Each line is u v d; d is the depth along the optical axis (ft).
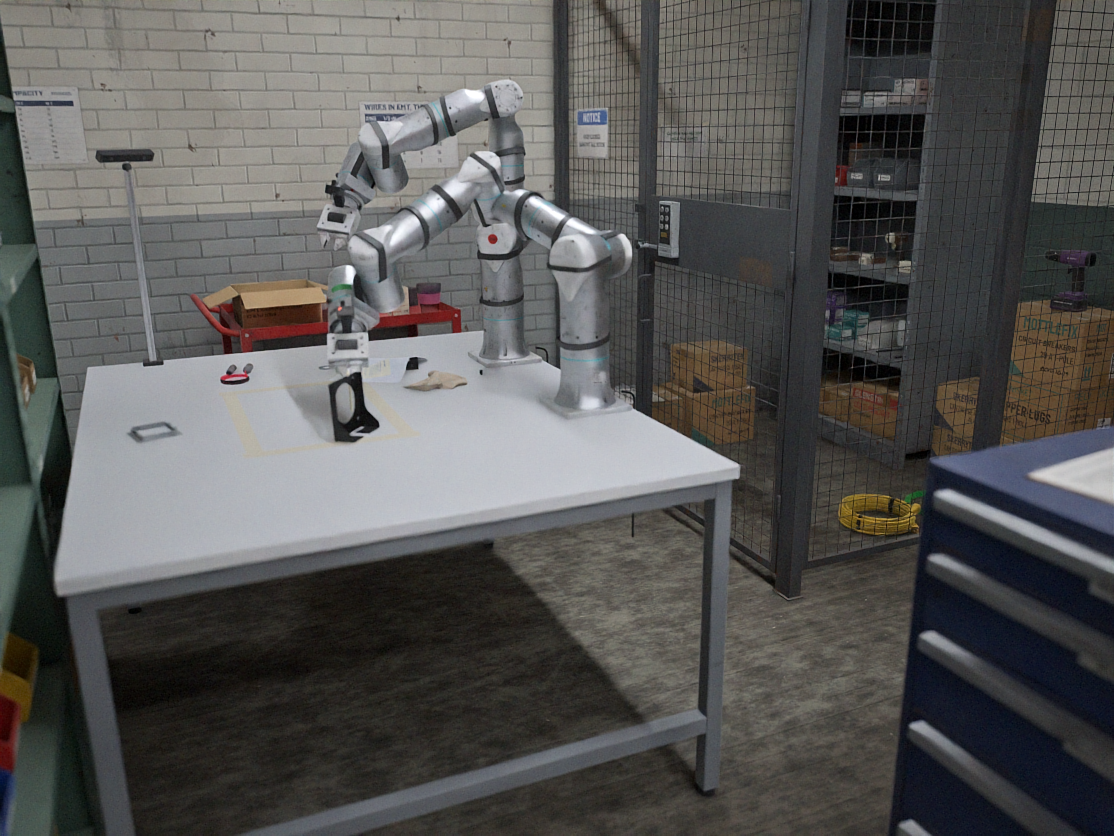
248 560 5.426
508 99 8.944
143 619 10.235
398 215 7.951
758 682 8.948
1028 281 13.731
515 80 14.136
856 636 9.740
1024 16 9.832
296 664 9.334
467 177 8.123
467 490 6.248
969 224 13.796
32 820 4.837
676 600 10.526
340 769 7.784
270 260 13.384
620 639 9.731
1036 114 10.147
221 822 7.197
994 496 4.826
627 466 6.664
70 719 6.444
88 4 11.737
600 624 10.031
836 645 9.575
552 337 15.469
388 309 8.140
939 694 5.355
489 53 13.878
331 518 5.815
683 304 16.314
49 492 8.832
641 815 7.224
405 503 6.039
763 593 10.665
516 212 8.176
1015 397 12.822
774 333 17.251
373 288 7.933
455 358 9.912
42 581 6.143
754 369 17.277
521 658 9.398
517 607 10.408
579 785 7.563
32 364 8.207
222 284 13.208
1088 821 4.555
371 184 9.270
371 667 9.268
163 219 12.696
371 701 8.712
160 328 13.030
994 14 13.004
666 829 7.077
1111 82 12.224
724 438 15.726
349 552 5.693
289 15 12.678
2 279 6.184
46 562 6.036
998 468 5.068
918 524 12.478
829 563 10.672
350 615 10.274
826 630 9.863
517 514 6.045
